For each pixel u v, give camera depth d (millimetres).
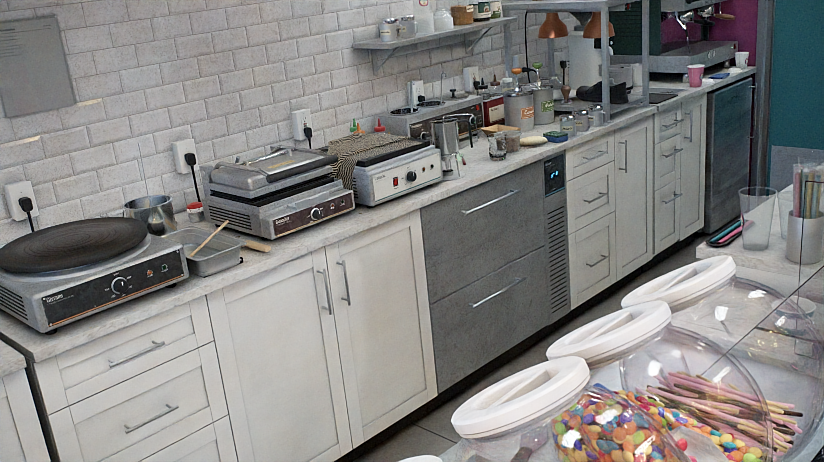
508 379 760
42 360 2051
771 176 4994
